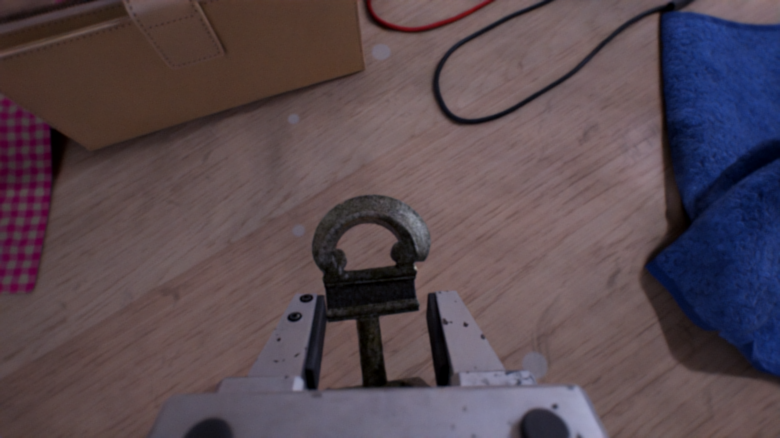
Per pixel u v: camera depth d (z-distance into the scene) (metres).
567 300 0.245
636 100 0.282
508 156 0.271
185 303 0.244
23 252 0.251
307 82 0.277
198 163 0.268
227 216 0.259
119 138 0.265
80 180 0.265
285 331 0.098
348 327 0.240
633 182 0.266
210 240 0.254
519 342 0.238
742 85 0.276
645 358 0.236
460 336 0.096
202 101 0.259
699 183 0.251
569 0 0.305
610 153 0.271
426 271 0.249
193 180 0.265
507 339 0.239
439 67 0.285
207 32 0.211
